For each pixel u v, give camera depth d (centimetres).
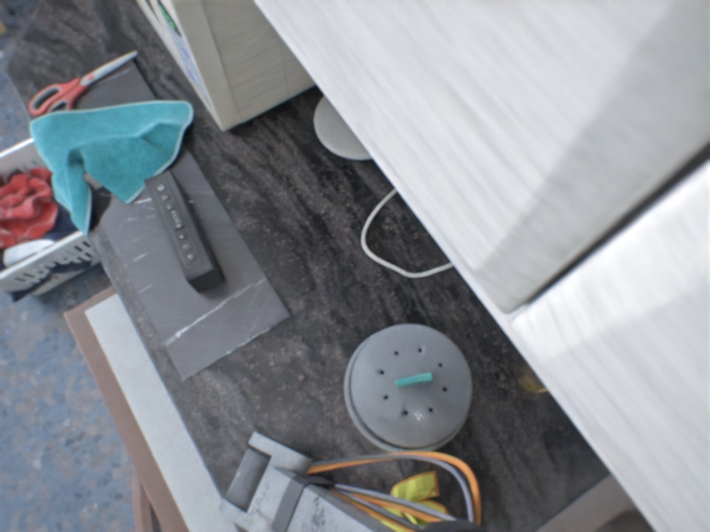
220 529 72.2
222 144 87.6
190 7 63.2
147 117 89.0
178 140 85.1
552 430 71.4
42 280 165.1
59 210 169.7
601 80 11.3
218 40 70.2
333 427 71.9
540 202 15.9
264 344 75.9
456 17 14.6
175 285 78.9
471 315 77.0
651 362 15.1
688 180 11.6
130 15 97.5
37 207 166.1
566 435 71.1
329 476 69.7
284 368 74.7
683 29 9.2
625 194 13.2
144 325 77.1
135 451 76.1
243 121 87.3
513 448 70.6
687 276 12.2
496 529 67.3
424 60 17.3
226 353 75.2
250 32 72.2
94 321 82.6
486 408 72.5
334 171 85.6
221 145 87.6
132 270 79.8
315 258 80.4
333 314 77.3
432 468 69.9
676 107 10.4
